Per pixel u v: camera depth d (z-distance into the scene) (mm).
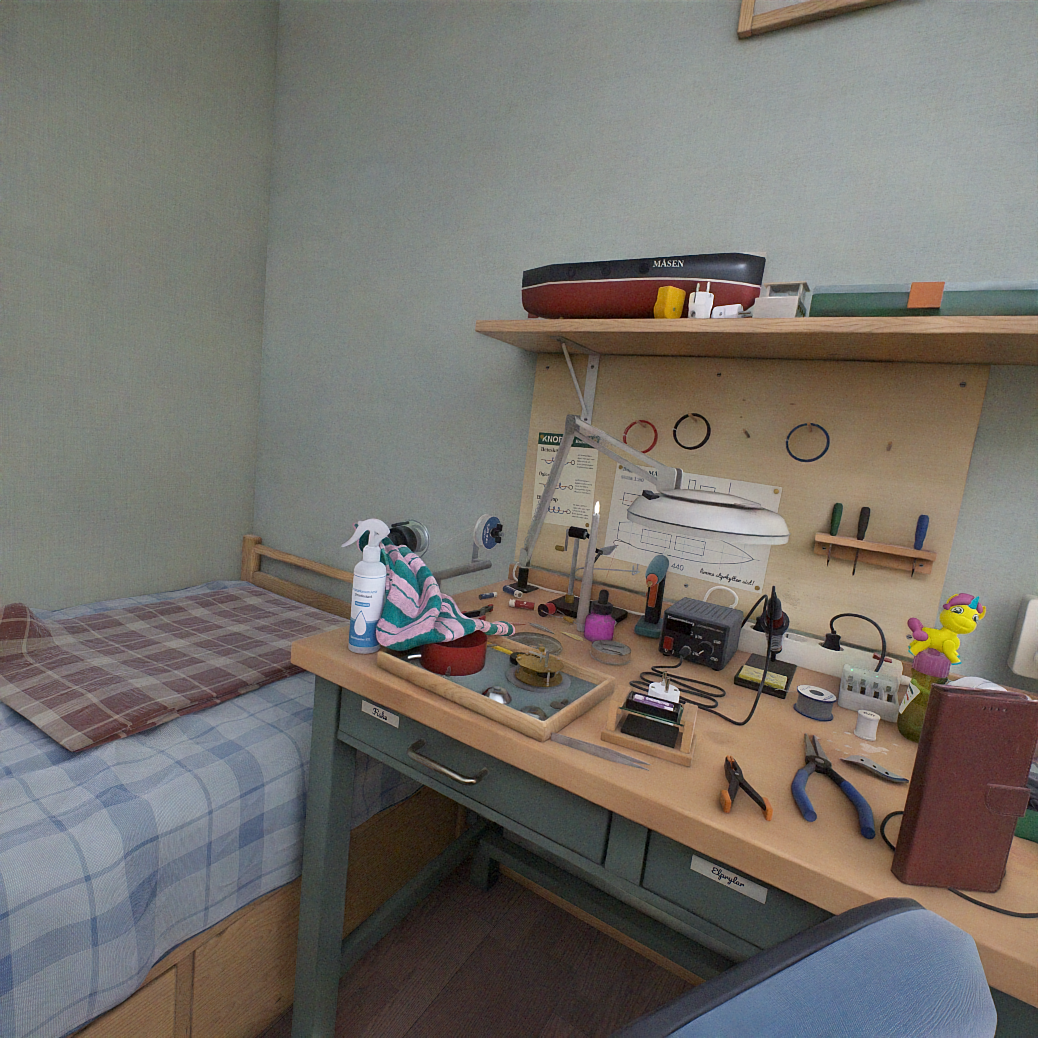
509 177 1294
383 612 786
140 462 1546
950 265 893
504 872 1399
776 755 656
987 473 885
